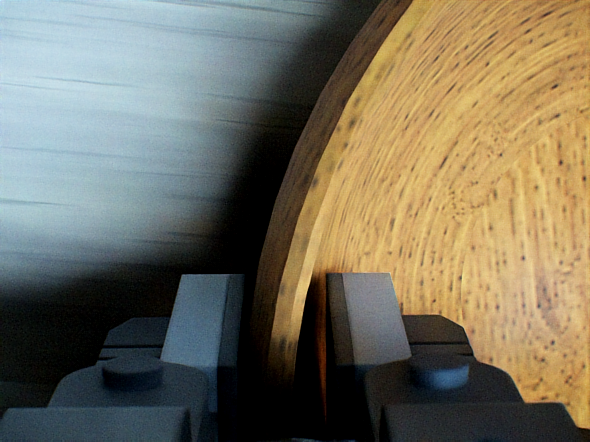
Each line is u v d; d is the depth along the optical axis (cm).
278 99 19.8
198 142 19.6
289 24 19.7
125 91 19.2
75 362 19.7
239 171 19.9
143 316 19.8
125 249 19.6
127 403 12.7
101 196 19.4
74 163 19.2
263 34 19.6
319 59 19.9
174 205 19.7
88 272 19.5
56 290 19.4
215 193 19.8
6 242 19.2
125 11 19.1
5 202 19.1
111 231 19.5
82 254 19.5
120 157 19.4
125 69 19.2
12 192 19.1
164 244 19.7
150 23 19.2
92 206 19.4
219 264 20.0
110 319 19.7
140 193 19.5
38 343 19.5
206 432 13.0
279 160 20.0
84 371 13.6
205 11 19.4
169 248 19.8
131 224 19.6
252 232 20.1
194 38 19.4
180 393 13.0
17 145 19.0
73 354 19.7
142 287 19.8
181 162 19.6
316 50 19.9
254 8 19.5
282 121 19.9
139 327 16.8
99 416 10.9
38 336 19.5
